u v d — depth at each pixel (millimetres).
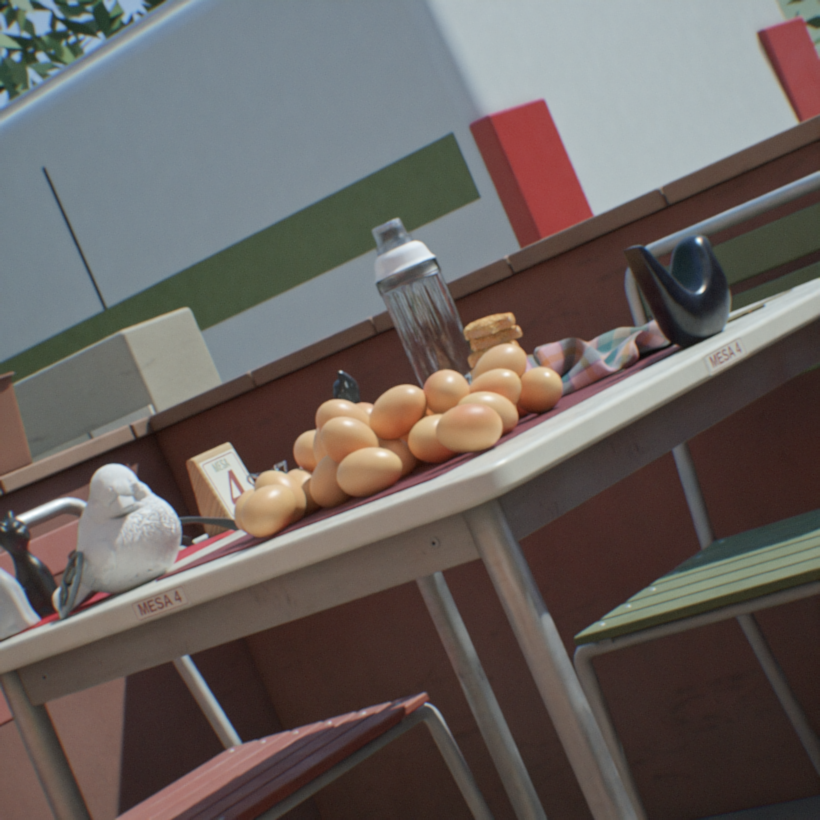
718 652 3225
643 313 2960
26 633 2108
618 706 3373
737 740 3251
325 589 1903
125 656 2081
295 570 1918
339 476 1893
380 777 3744
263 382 3610
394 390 1938
